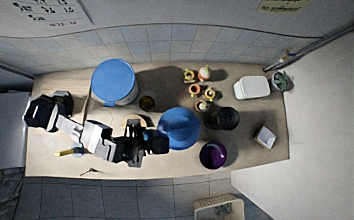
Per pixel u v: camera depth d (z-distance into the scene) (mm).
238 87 688
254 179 1091
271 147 717
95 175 642
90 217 1381
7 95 711
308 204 605
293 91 693
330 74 501
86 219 1373
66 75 703
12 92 739
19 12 330
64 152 529
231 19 429
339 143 487
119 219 1404
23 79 745
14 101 708
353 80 449
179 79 737
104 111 690
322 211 557
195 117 553
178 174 670
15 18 349
